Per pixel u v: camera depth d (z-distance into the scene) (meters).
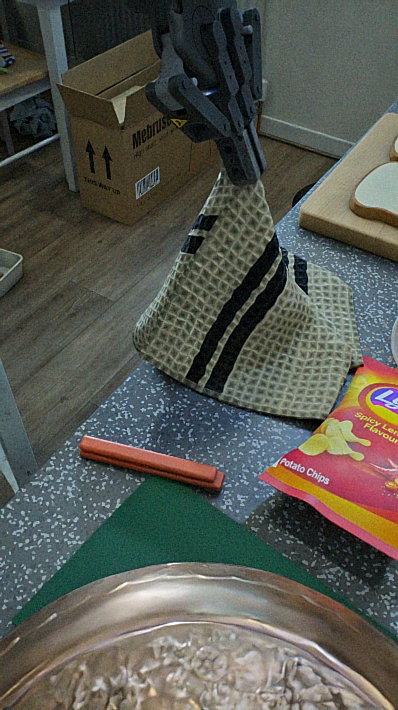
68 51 3.006
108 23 2.653
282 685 0.191
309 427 0.463
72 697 0.191
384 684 0.200
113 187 2.087
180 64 0.344
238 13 0.368
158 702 0.185
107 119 1.881
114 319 1.836
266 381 0.486
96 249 2.071
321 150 2.545
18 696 0.195
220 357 0.491
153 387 0.487
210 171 2.438
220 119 0.368
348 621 0.225
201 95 0.350
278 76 2.460
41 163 2.453
